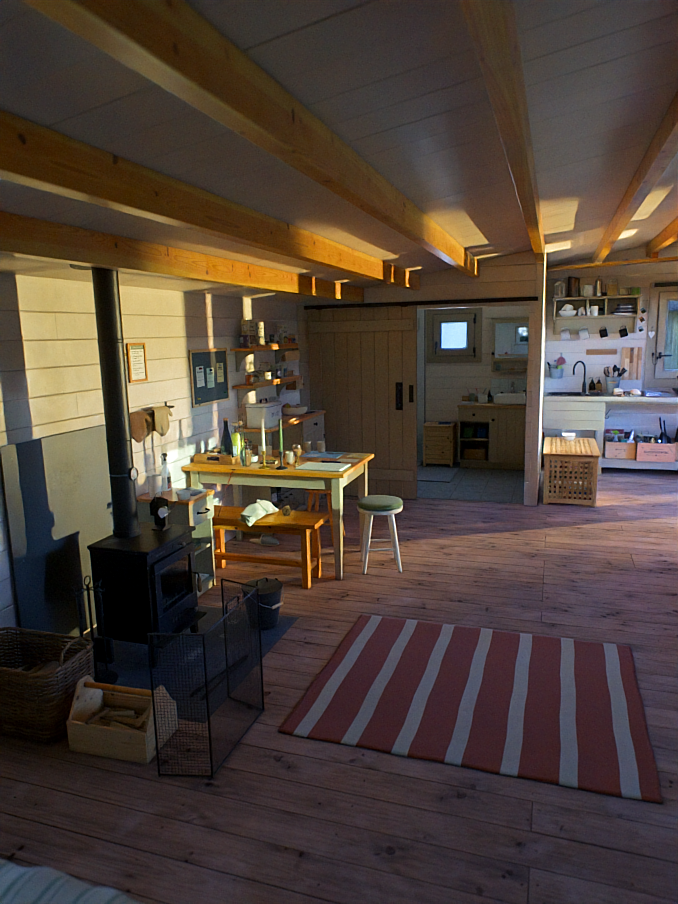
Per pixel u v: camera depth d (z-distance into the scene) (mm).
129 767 2518
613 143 2754
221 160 2087
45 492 3312
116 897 1273
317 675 3146
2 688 2675
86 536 3618
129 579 3213
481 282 5906
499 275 5843
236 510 4504
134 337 4017
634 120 2481
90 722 2591
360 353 6333
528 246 5490
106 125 1676
